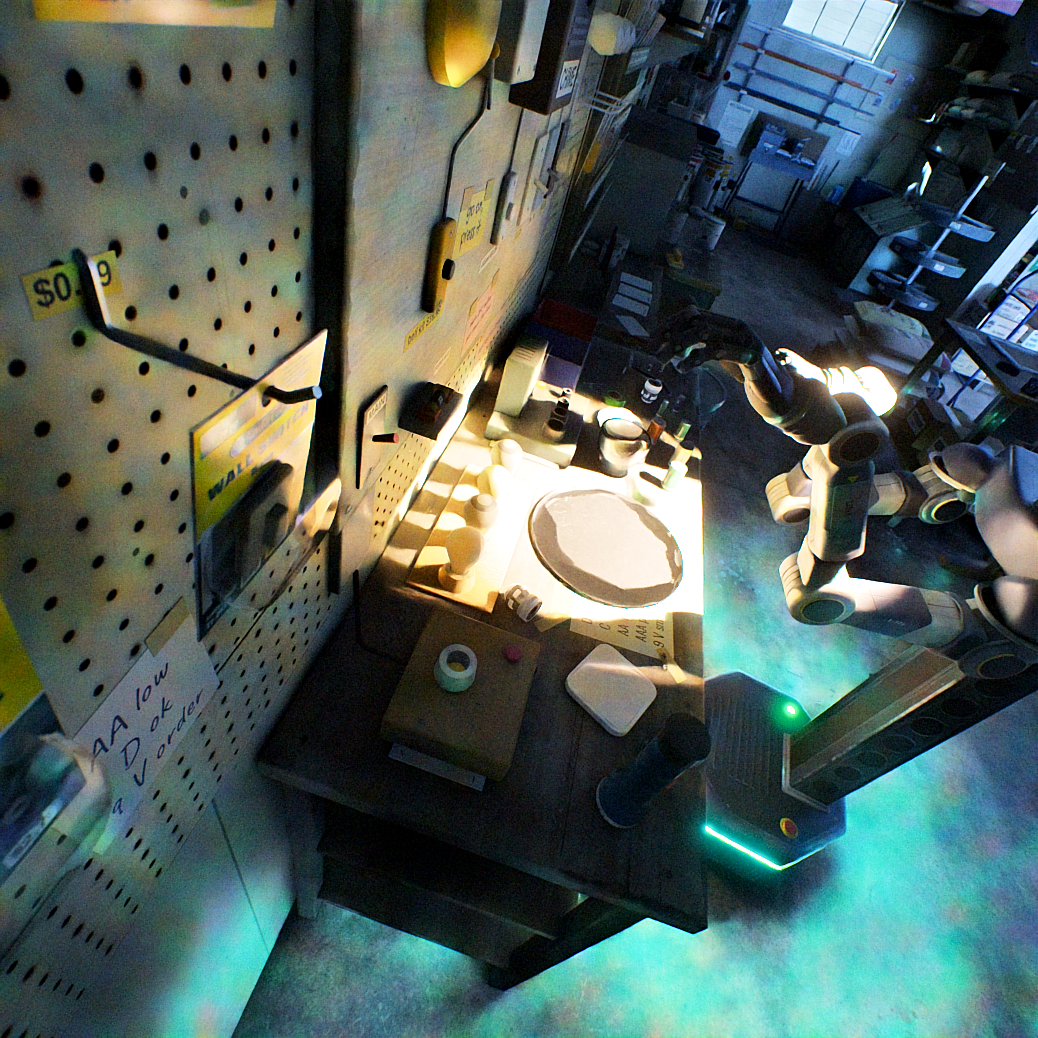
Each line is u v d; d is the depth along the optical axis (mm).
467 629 752
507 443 969
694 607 962
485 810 644
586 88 1138
